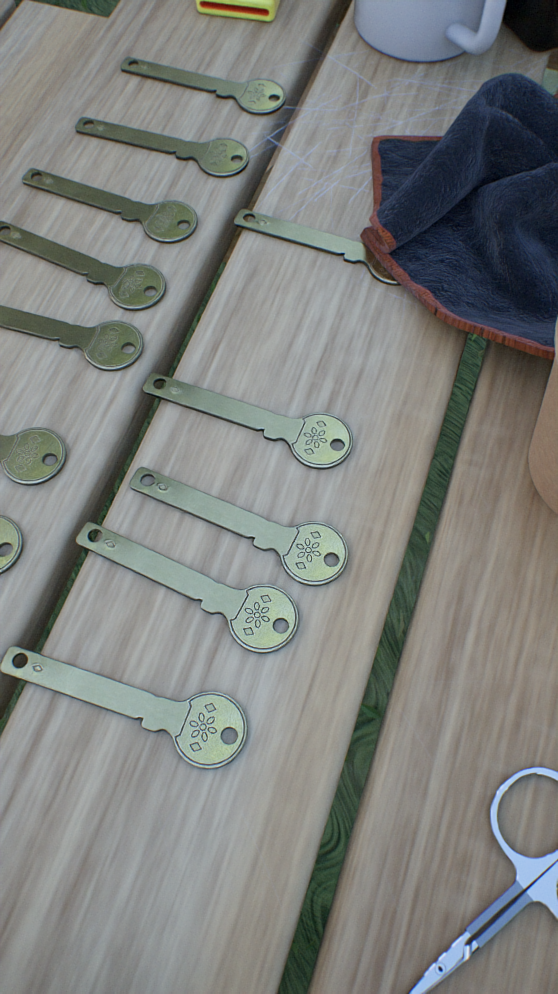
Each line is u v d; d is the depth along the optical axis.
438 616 0.342
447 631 0.339
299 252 0.431
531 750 0.317
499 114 0.403
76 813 0.307
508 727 0.321
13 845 0.302
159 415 0.386
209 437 0.380
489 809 0.307
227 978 0.283
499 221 0.405
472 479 0.371
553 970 0.284
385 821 0.306
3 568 0.348
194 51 0.503
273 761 0.315
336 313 0.413
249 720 0.322
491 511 0.363
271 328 0.408
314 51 0.520
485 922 0.288
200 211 0.444
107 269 0.422
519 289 0.408
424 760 0.316
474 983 0.283
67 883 0.296
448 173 0.404
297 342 0.405
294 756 0.316
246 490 0.368
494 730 0.321
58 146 0.466
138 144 0.463
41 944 0.288
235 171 0.454
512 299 0.411
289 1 0.526
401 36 0.485
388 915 0.292
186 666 0.332
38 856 0.300
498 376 0.396
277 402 0.389
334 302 0.416
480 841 0.303
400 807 0.308
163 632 0.338
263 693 0.327
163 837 0.303
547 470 0.348
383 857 0.300
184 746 0.315
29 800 0.309
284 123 0.501
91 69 0.496
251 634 0.335
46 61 0.942
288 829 0.304
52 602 0.364
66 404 0.388
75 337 0.402
